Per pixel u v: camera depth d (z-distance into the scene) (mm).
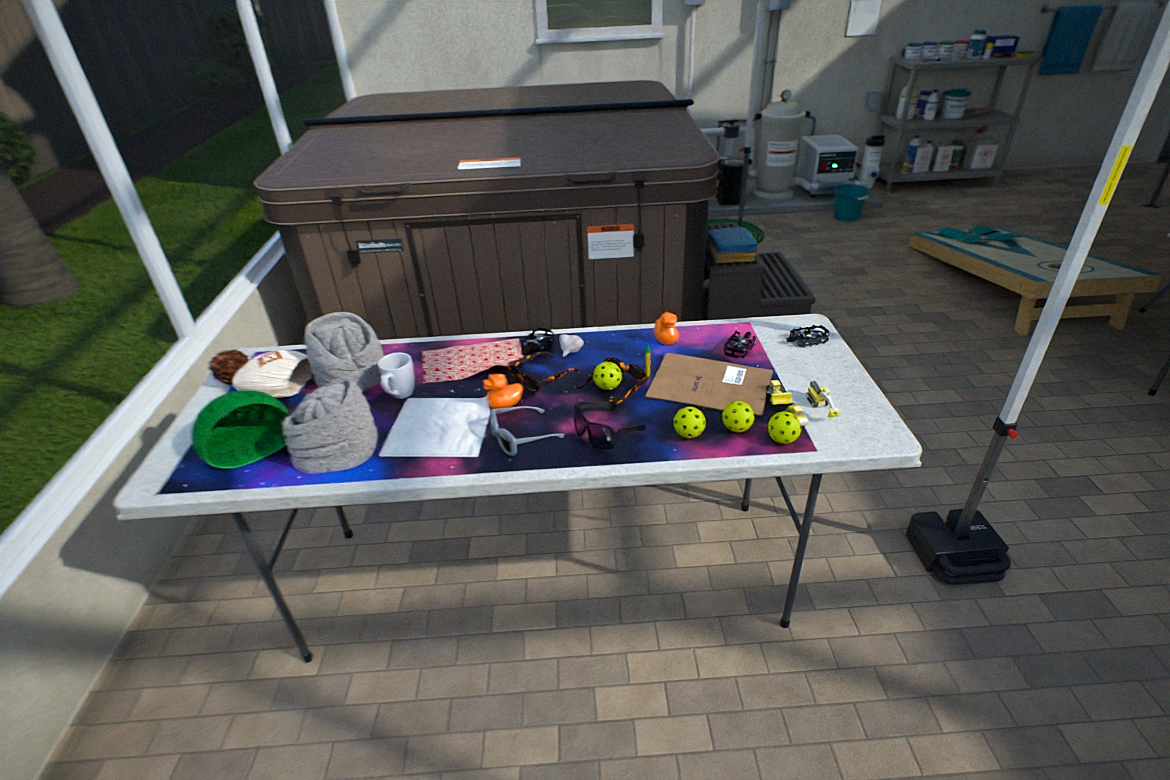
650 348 1895
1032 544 2199
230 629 2041
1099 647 1883
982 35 4549
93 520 1943
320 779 1665
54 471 2689
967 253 3655
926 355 3172
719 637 1955
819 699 1788
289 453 1563
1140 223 4403
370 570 2213
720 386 1713
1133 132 1391
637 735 1726
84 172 6357
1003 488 2419
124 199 2233
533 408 1640
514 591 2120
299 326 3504
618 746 1705
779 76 4918
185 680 1904
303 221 2713
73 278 4146
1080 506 2332
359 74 4749
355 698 1840
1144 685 1786
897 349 3226
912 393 2923
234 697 1855
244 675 1910
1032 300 3213
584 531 2321
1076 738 1679
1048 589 2051
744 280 3228
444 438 1587
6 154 4729
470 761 1687
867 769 1636
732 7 4638
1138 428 2669
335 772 1677
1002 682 1808
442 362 1861
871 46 4835
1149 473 2455
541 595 2103
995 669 1840
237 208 5287
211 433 1607
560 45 4715
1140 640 1897
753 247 3185
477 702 1817
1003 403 2839
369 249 2829
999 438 1879
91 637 1906
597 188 2706
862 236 4396
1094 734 1685
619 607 2055
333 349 1721
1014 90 5072
